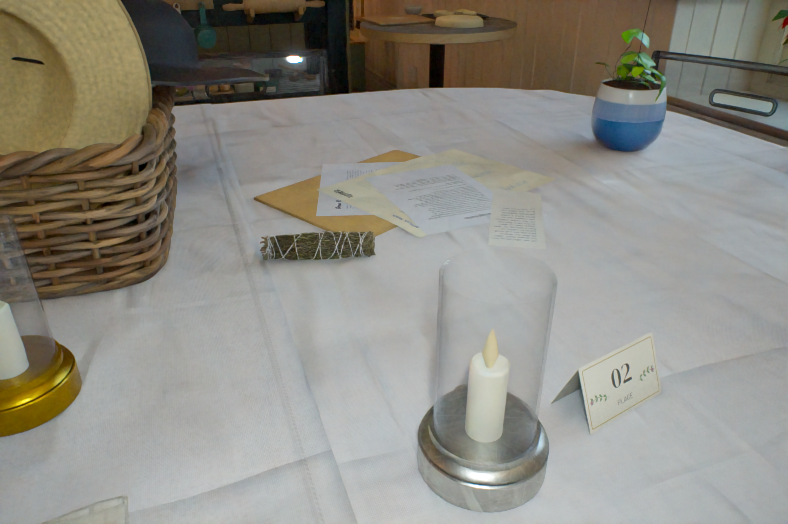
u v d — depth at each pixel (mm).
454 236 746
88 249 607
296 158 1015
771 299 612
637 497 396
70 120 652
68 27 583
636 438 443
